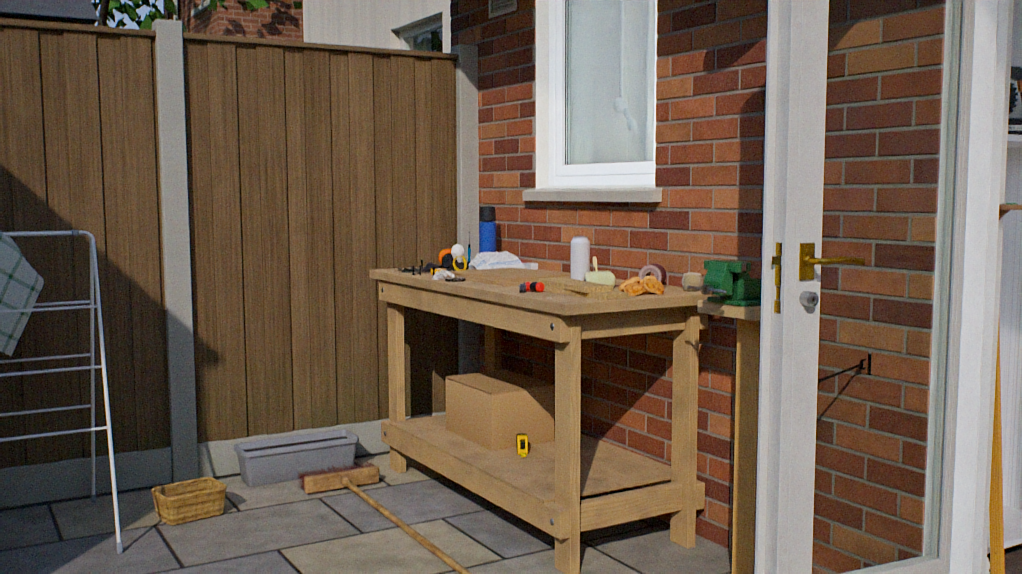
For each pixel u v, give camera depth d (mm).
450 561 3078
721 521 3253
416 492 3871
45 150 3665
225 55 3960
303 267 4215
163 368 3943
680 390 3238
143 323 3889
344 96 4242
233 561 3153
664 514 3512
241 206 4057
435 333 4556
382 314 4423
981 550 2620
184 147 3884
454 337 4609
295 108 4137
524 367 4302
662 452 3502
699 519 3349
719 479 3256
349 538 3360
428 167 4475
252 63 4028
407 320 4477
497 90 4374
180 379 3955
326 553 3221
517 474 3330
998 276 2648
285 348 4195
